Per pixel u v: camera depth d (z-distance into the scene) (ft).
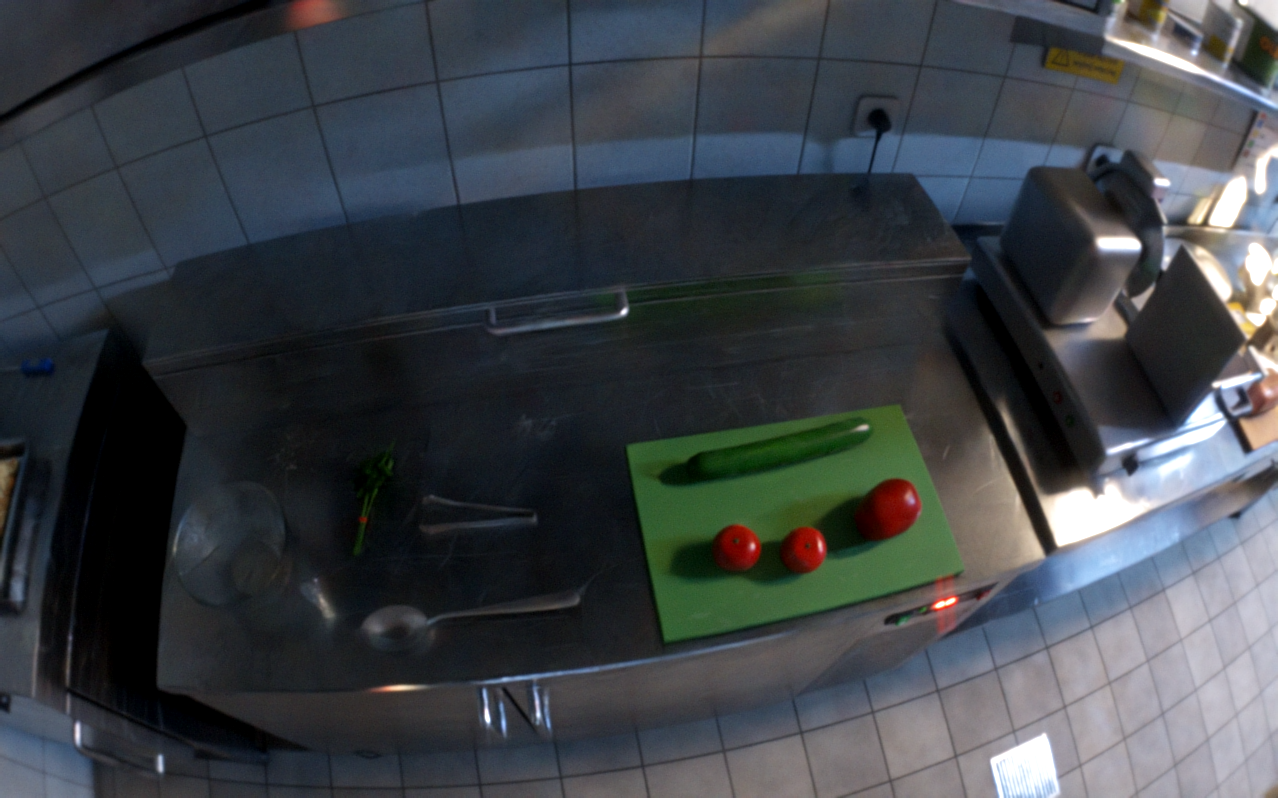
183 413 3.131
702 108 3.432
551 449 3.352
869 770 4.804
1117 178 3.218
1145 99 3.534
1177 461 3.322
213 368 2.927
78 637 2.563
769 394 3.571
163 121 2.696
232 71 2.630
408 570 2.951
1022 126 3.731
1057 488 3.232
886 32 3.133
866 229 3.354
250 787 4.452
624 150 3.580
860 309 3.467
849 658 3.924
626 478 3.267
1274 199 4.528
